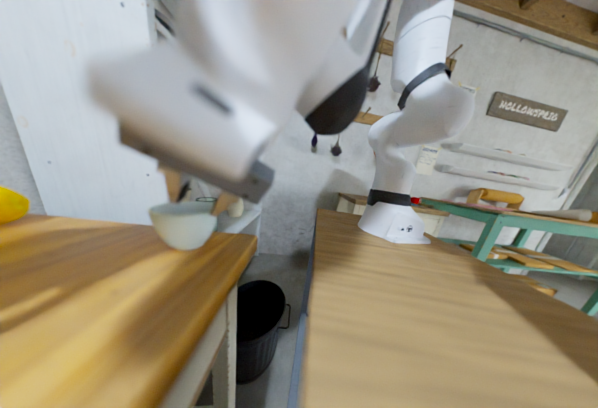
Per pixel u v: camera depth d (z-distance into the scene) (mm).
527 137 1384
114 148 318
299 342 625
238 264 204
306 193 1345
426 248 361
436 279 233
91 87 51
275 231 1420
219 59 77
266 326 765
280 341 724
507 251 1334
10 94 279
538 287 1358
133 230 243
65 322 107
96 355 92
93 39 269
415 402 92
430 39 281
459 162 1392
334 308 152
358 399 90
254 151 85
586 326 181
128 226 253
